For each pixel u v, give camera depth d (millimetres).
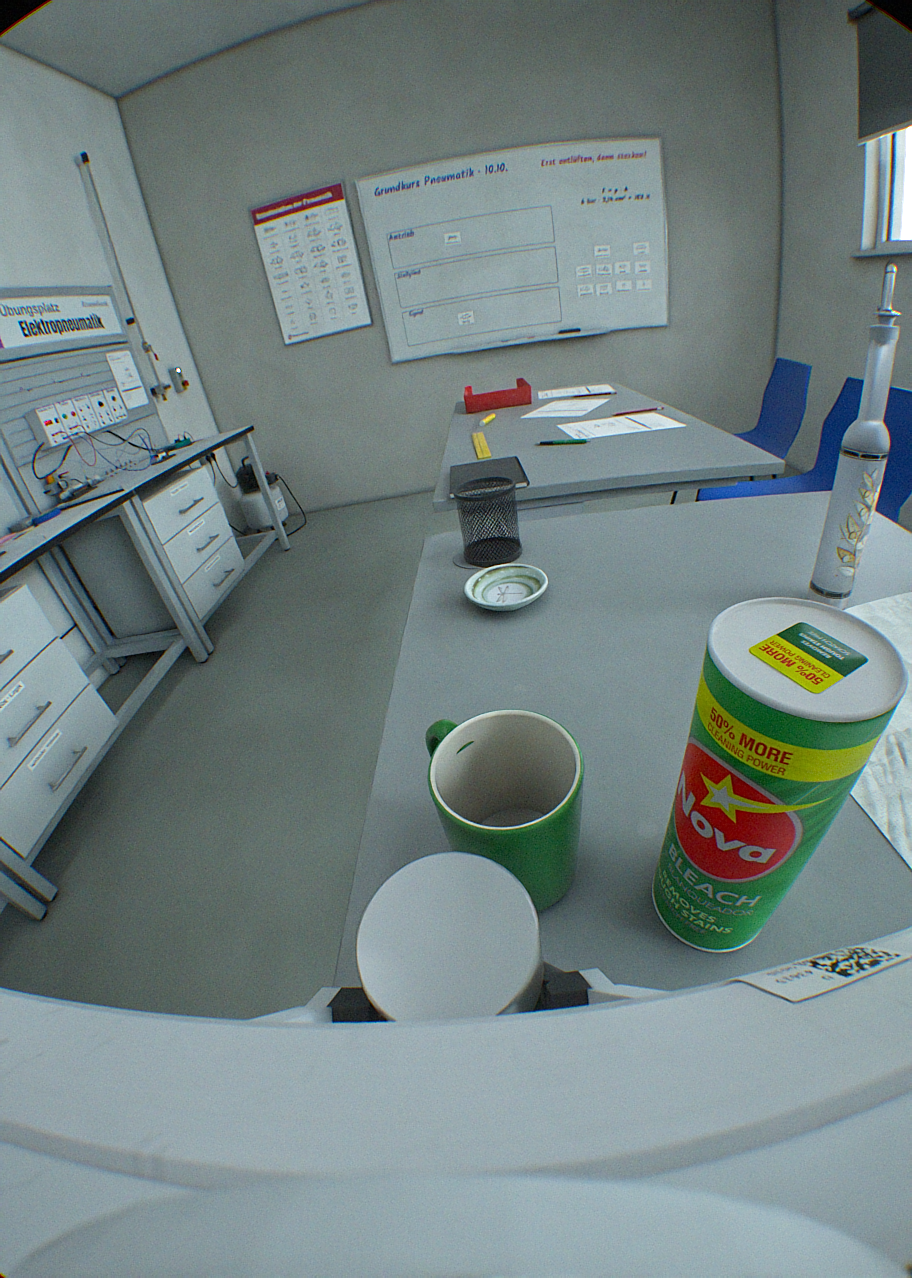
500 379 2953
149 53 1575
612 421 1237
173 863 1170
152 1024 57
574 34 1734
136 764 1521
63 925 1035
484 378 2952
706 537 598
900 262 1529
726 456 867
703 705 162
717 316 2622
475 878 102
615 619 482
